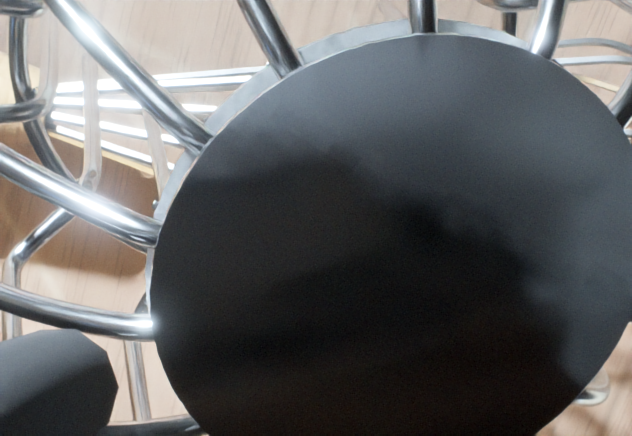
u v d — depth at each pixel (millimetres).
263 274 111
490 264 116
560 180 114
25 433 69
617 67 286
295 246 111
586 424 319
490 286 117
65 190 111
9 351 74
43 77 173
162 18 271
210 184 107
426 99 107
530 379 124
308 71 104
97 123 192
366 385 119
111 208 110
